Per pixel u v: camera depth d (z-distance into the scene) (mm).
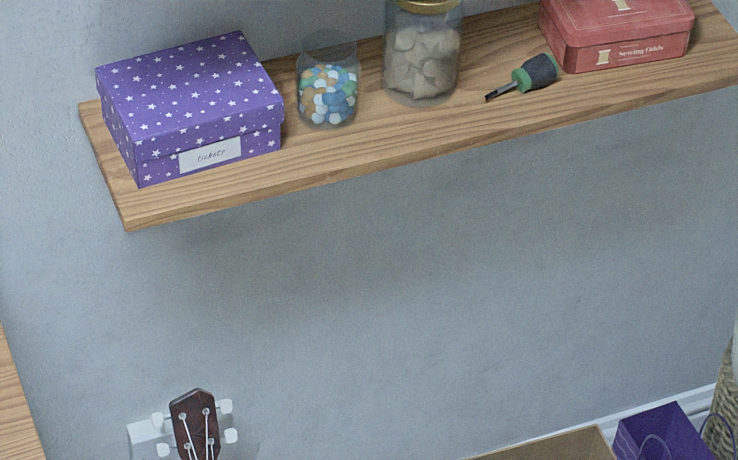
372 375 2565
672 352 2826
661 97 2053
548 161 2376
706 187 2551
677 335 2796
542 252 2512
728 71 2075
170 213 1884
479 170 2336
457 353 2605
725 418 2666
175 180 1909
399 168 2275
